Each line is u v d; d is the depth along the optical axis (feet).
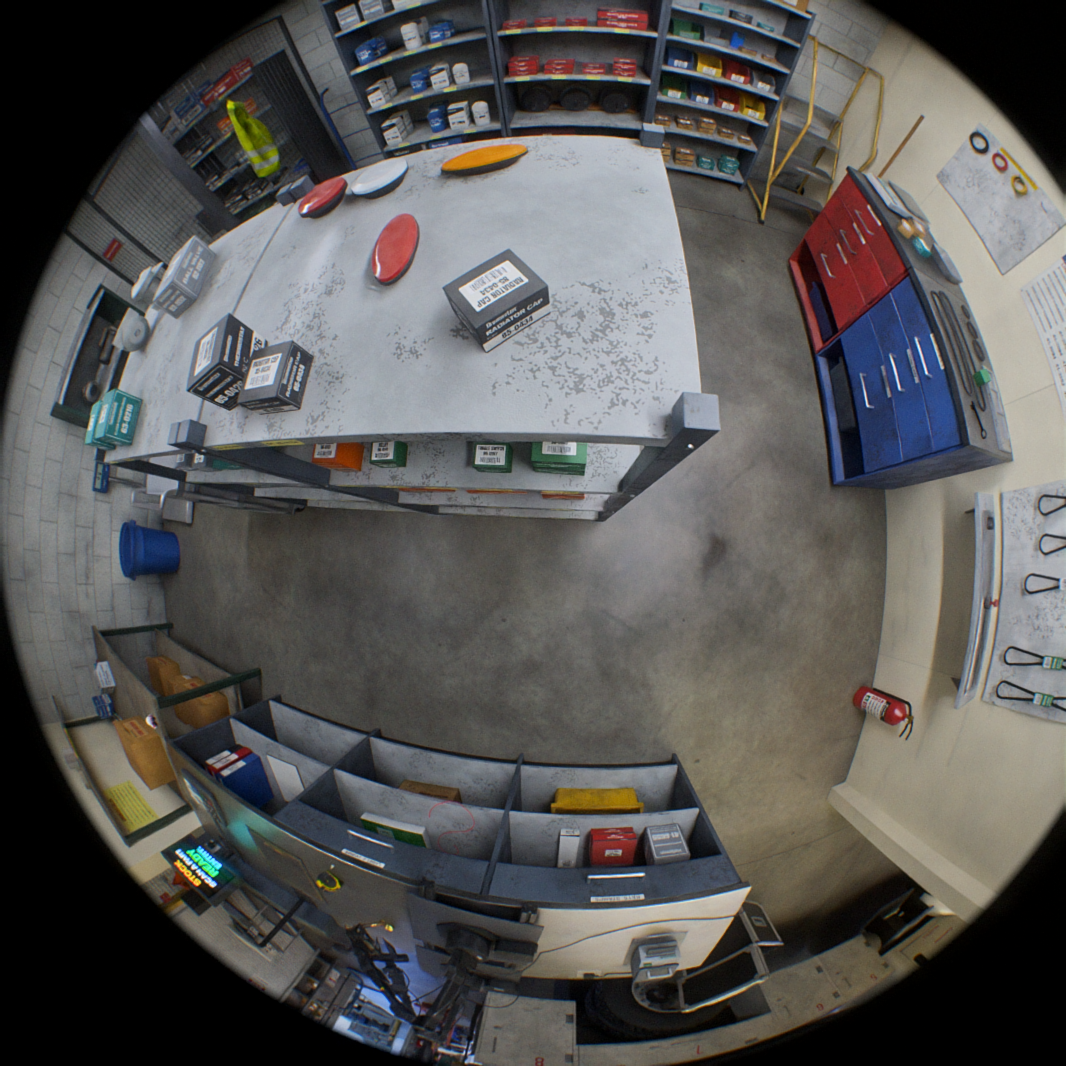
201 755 2.349
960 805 1.491
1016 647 1.725
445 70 2.887
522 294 1.025
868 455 4.153
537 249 1.234
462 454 2.408
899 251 2.620
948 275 2.423
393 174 1.201
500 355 1.173
